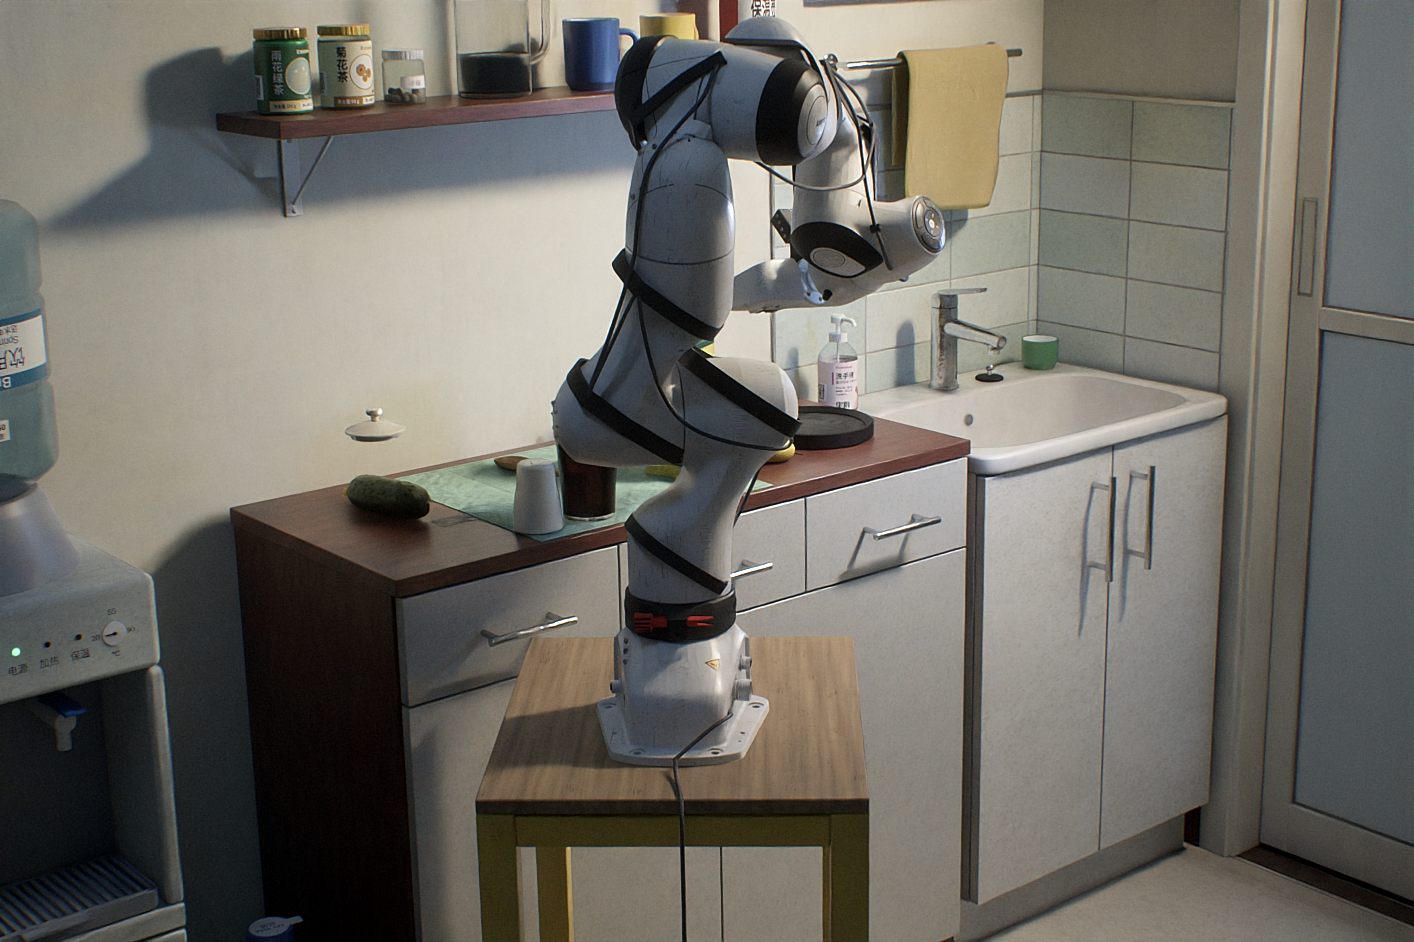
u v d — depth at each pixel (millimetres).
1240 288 3336
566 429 2112
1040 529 3125
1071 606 3209
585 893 2688
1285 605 3478
